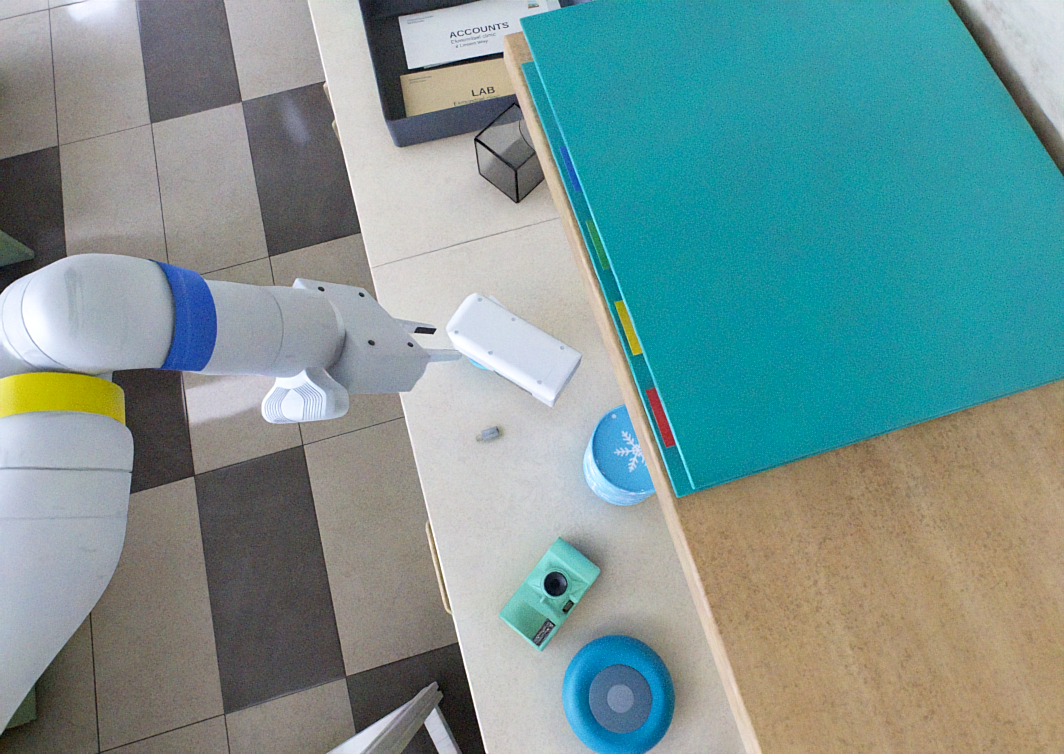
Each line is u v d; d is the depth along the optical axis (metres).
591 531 0.721
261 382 1.731
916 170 0.352
